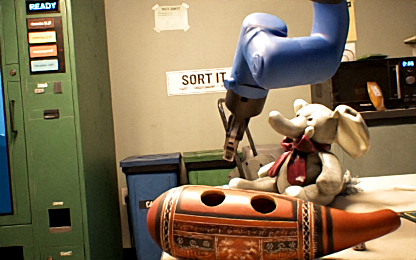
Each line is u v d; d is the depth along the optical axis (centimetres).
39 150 174.5
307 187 68.2
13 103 174.1
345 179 79.2
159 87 253.9
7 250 206.5
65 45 174.3
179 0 253.6
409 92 210.5
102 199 204.4
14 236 174.6
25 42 174.0
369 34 255.8
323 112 73.4
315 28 60.2
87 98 189.9
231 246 41.3
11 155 174.3
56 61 173.6
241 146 255.1
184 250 43.1
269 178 79.5
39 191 174.6
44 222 174.8
